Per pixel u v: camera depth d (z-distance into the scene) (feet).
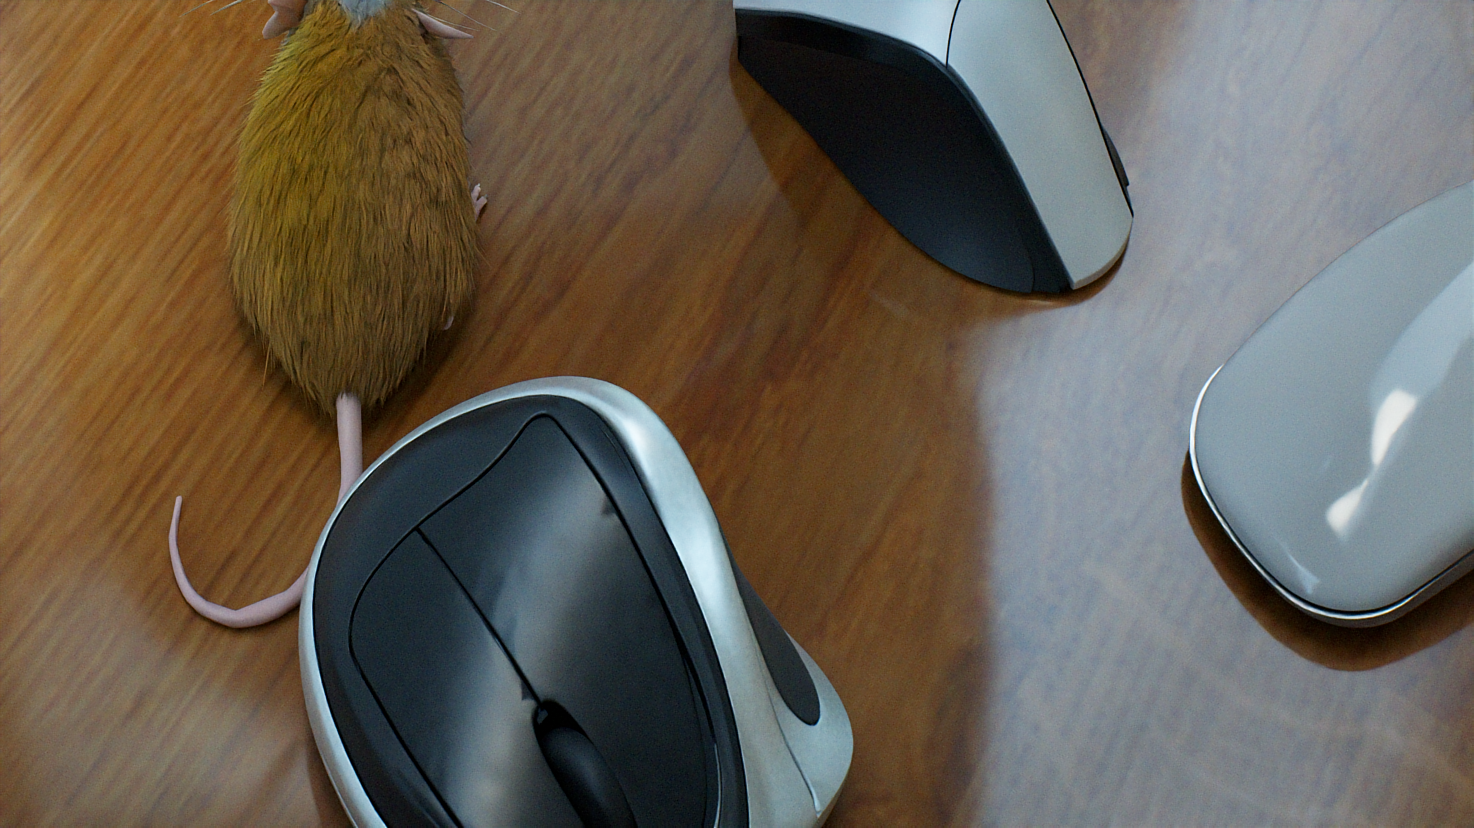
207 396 2.130
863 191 2.219
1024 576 2.034
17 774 1.960
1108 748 1.958
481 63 2.304
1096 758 1.954
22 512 2.076
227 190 2.237
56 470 2.096
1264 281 2.173
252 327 2.164
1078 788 1.942
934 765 1.953
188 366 2.145
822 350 2.144
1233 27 2.313
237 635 2.018
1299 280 2.173
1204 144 2.247
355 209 2.081
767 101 2.278
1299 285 2.170
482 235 2.209
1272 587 2.008
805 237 2.203
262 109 2.145
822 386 2.126
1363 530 1.994
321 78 2.133
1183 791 1.940
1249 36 2.307
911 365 2.136
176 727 1.978
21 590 2.040
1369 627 2.007
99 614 2.029
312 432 2.111
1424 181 2.223
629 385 2.130
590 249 2.200
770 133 2.260
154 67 2.307
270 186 2.098
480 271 2.190
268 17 2.334
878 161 2.208
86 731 1.978
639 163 2.245
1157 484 2.075
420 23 2.210
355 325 2.075
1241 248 2.190
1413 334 2.053
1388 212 2.207
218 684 1.996
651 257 2.194
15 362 2.150
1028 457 2.089
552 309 2.169
